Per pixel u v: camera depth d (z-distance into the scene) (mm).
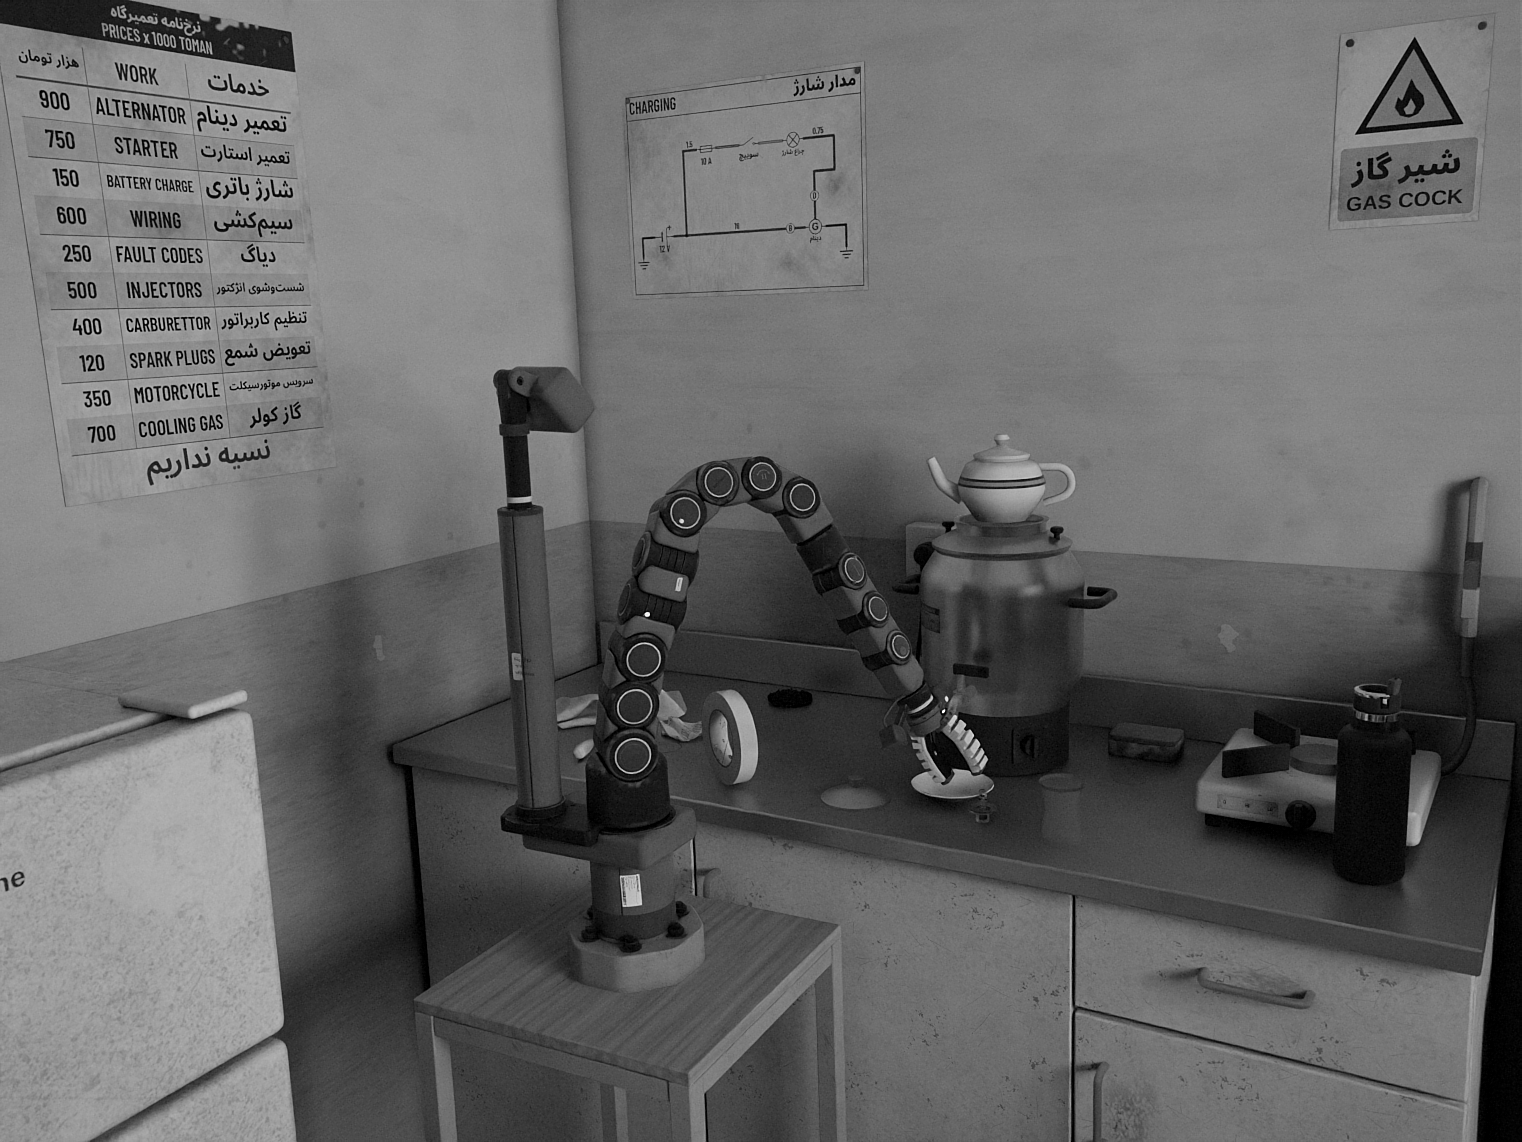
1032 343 2043
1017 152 2002
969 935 1694
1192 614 1995
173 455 1785
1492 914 1669
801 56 2149
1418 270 1766
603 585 2554
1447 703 1844
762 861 1837
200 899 1185
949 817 1749
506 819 1620
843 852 1767
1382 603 1861
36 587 1643
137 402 1737
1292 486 1893
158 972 1155
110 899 1112
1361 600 1874
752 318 2282
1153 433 1976
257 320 1882
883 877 1743
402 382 2119
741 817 1804
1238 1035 1540
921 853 1672
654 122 2308
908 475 2189
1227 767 1683
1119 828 1695
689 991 1586
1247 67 1825
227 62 1815
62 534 1666
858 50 2099
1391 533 1840
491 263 2270
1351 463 1849
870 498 2232
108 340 1698
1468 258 1736
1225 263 1883
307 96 1930
